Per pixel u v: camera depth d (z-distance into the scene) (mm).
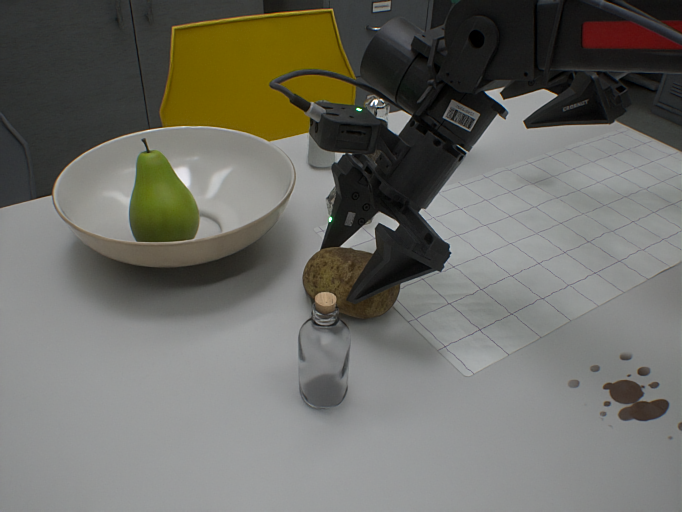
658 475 436
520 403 488
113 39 1818
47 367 499
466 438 458
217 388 489
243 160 693
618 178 800
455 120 474
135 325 544
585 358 531
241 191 678
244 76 1196
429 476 431
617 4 340
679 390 503
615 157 853
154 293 581
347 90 1296
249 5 1999
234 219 653
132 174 677
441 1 2360
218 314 560
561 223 705
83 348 518
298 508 407
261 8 2027
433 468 436
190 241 514
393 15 2095
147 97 1975
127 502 405
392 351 530
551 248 663
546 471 437
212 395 483
